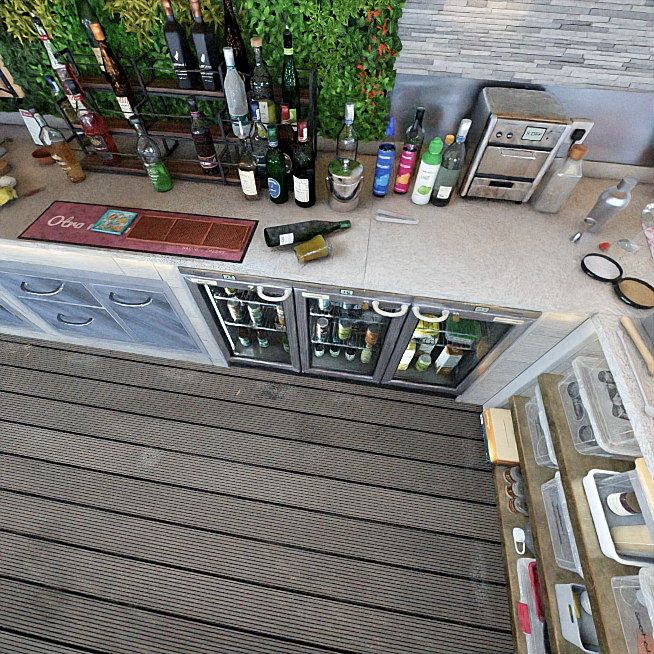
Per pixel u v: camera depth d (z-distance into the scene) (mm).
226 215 1276
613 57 1121
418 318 1231
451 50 1179
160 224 1225
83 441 1673
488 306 1113
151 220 1235
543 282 1096
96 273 1320
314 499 1537
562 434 1171
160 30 1250
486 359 1396
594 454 1097
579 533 1008
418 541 1447
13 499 1515
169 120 1489
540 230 1251
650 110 1241
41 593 1323
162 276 1275
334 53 1216
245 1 1136
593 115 1286
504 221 1279
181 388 1849
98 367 1918
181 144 1589
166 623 1277
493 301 1058
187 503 1521
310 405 1802
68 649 1228
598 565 950
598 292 1074
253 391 1845
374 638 1261
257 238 1202
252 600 1322
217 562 1393
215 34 1227
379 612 1307
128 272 1288
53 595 1319
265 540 1463
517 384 1483
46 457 1625
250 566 1387
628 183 1087
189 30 1240
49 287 1474
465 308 1139
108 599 1335
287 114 1157
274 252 1160
